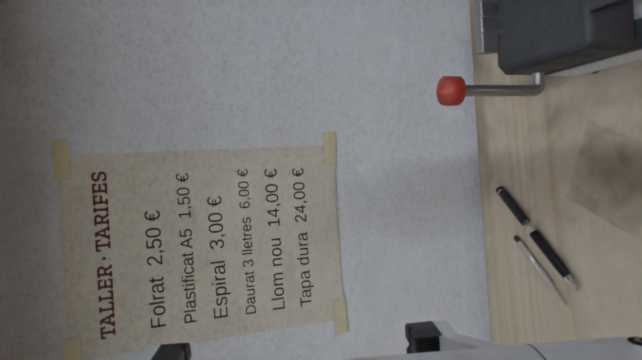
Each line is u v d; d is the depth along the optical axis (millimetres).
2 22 531
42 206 538
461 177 697
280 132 619
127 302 560
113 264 556
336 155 639
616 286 505
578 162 538
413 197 674
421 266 675
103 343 552
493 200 665
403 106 672
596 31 397
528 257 605
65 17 549
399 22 673
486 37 483
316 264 628
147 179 569
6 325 525
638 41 414
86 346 546
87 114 553
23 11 537
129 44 568
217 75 597
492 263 675
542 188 586
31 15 539
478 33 486
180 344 189
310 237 626
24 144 534
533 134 594
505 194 632
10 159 530
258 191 608
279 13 623
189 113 586
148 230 568
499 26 486
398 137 669
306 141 630
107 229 555
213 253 590
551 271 581
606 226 511
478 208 704
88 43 555
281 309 613
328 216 634
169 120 579
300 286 621
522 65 468
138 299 563
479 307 701
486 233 682
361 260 649
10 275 527
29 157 535
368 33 659
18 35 535
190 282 581
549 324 589
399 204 667
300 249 622
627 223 490
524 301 624
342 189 643
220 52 599
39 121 539
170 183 577
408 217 671
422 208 678
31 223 534
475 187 704
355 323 644
